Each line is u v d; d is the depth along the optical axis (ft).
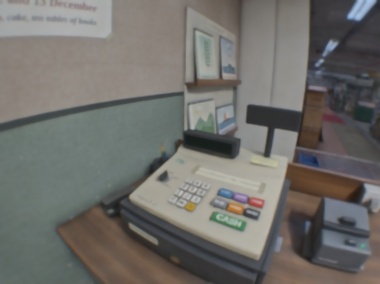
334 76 46.963
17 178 1.165
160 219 1.368
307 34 4.060
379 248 1.219
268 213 1.246
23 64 1.061
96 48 1.620
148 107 2.489
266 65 4.824
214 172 1.706
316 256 1.209
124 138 2.223
